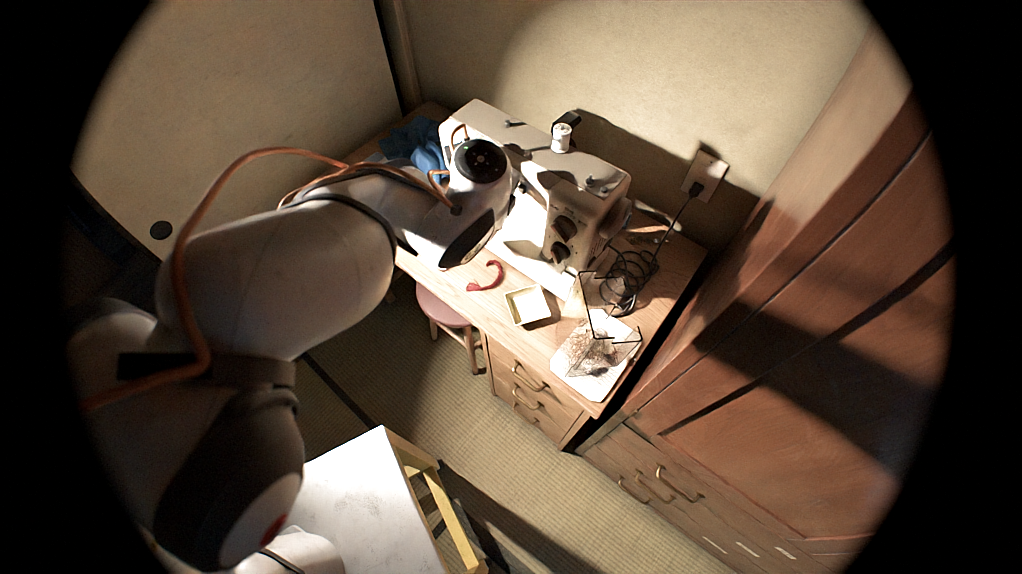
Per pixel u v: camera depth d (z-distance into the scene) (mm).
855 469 419
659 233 989
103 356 196
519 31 894
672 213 979
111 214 777
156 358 196
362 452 749
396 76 1241
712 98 712
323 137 1158
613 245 971
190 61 754
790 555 735
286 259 242
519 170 721
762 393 453
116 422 178
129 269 1832
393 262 371
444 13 1001
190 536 168
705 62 674
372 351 1593
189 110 813
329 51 1013
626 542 1222
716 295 513
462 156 490
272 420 220
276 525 210
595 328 851
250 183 1046
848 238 255
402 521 685
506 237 890
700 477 762
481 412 1460
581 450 1292
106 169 719
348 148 1257
